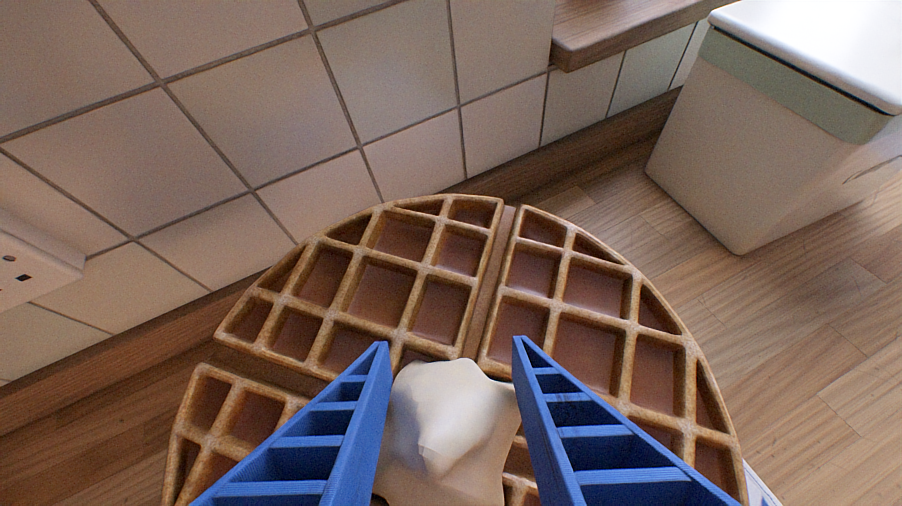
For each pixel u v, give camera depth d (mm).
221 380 116
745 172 354
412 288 122
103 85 219
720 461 102
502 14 301
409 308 119
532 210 133
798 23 294
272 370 119
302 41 250
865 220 410
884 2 297
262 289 124
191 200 302
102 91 221
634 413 104
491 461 92
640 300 123
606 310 122
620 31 343
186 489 100
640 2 368
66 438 381
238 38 233
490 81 347
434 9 273
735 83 331
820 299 366
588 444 65
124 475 353
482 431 89
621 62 409
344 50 267
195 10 213
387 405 98
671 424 102
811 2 310
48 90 210
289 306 121
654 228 439
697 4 359
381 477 92
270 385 114
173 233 316
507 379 112
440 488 85
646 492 56
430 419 85
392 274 130
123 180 266
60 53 200
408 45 285
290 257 129
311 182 341
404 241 136
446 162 402
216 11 218
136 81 225
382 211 135
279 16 234
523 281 127
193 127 261
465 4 282
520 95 376
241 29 230
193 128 261
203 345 425
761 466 296
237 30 230
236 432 111
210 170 290
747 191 360
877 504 273
